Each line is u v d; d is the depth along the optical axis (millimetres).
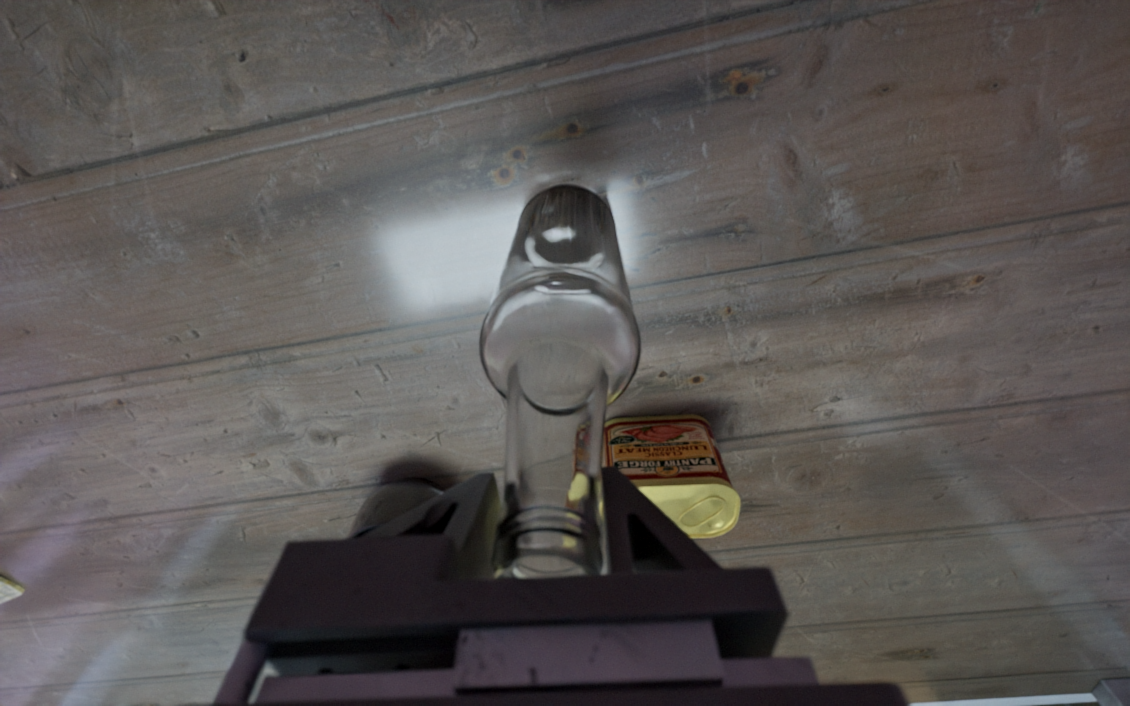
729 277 355
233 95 303
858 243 339
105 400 432
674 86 293
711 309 368
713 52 283
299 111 306
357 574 85
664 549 114
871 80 288
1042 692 639
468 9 276
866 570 521
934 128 300
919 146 306
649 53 285
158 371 414
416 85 297
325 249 353
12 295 380
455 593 81
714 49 283
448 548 89
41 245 358
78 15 283
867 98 293
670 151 312
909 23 273
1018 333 371
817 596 547
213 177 329
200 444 456
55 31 288
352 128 310
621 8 274
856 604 553
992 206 323
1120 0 265
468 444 446
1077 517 470
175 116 310
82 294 378
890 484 455
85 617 615
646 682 72
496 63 289
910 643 589
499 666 74
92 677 696
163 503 500
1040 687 632
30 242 357
